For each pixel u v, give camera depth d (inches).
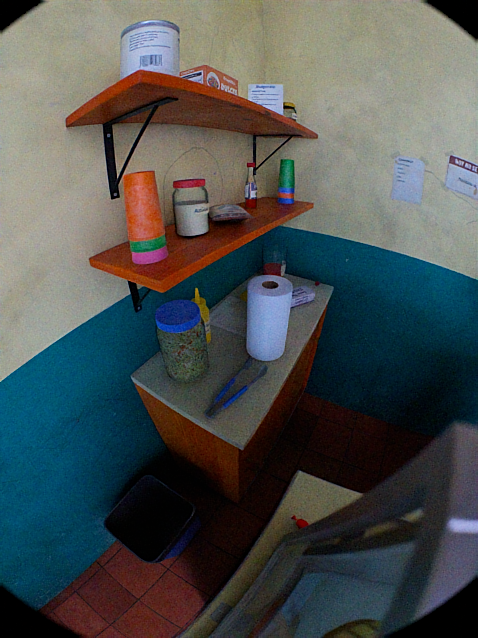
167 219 25.35
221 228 23.56
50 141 11.80
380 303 41.03
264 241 48.53
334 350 52.00
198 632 5.24
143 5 9.56
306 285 44.49
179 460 39.09
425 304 35.73
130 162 18.73
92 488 24.10
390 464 42.65
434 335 36.84
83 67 10.34
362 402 54.34
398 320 40.28
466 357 33.88
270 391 25.13
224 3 15.43
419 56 15.23
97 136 14.88
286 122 21.55
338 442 50.10
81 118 11.27
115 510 24.96
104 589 20.01
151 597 20.86
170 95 10.81
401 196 30.20
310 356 54.63
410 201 29.71
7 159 9.62
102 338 22.31
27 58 6.26
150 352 29.26
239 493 32.33
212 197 30.66
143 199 14.29
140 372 27.35
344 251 40.51
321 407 59.21
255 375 27.09
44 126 10.78
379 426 51.99
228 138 28.97
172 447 35.58
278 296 23.92
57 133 11.94
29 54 6.14
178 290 30.72
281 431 50.32
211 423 21.98
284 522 12.30
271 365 28.31
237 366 28.31
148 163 20.45
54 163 12.92
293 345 31.09
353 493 13.40
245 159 34.10
